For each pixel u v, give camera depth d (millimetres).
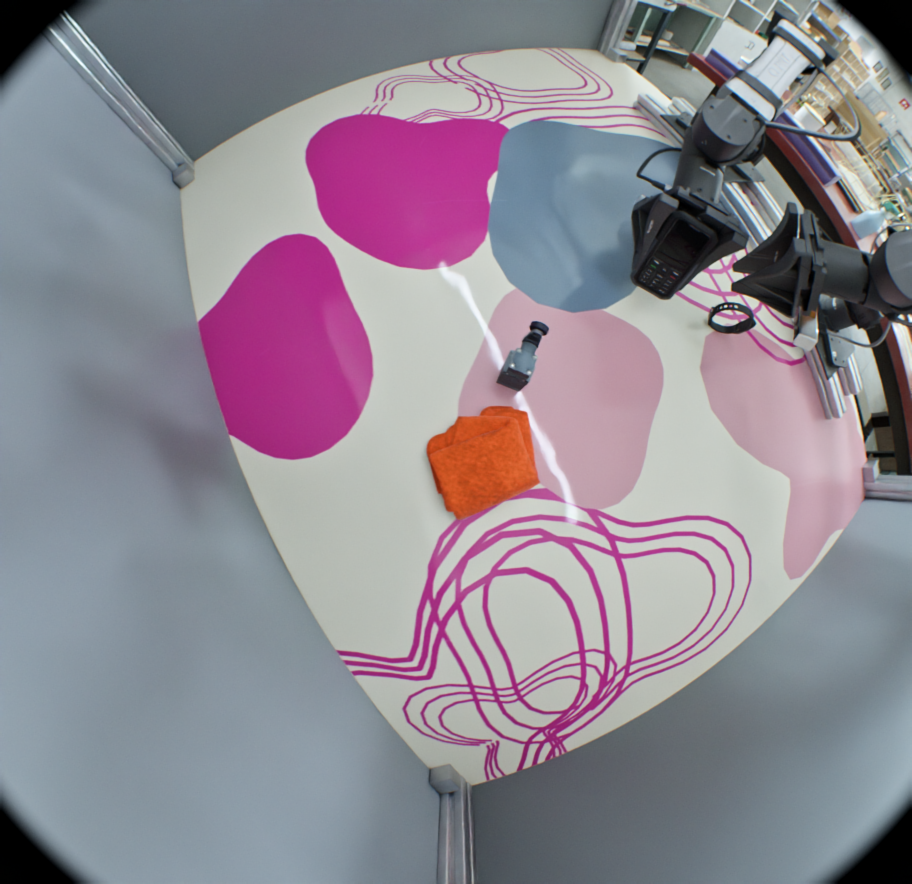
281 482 412
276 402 416
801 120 385
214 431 382
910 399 413
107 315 226
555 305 422
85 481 164
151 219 326
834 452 419
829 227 531
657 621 408
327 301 421
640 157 436
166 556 224
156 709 129
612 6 280
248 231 426
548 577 410
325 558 409
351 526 411
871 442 1207
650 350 421
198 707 165
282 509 411
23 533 92
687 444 417
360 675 403
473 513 396
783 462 417
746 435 418
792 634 332
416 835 244
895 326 411
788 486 416
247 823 113
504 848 241
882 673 122
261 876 73
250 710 212
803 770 117
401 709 401
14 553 79
